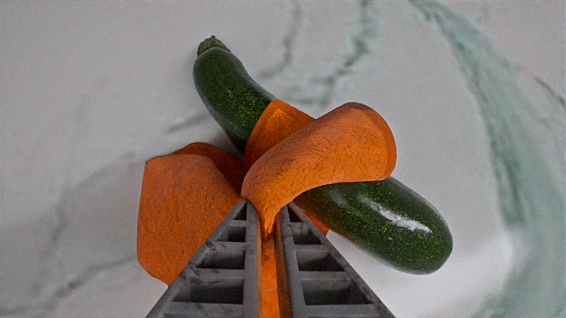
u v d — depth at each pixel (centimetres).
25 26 22.3
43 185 19.9
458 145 24.1
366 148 11.3
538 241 23.0
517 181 24.0
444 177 23.3
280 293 6.9
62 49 22.2
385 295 20.8
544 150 25.0
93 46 22.6
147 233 16.2
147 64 22.7
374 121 12.3
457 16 27.2
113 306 18.8
